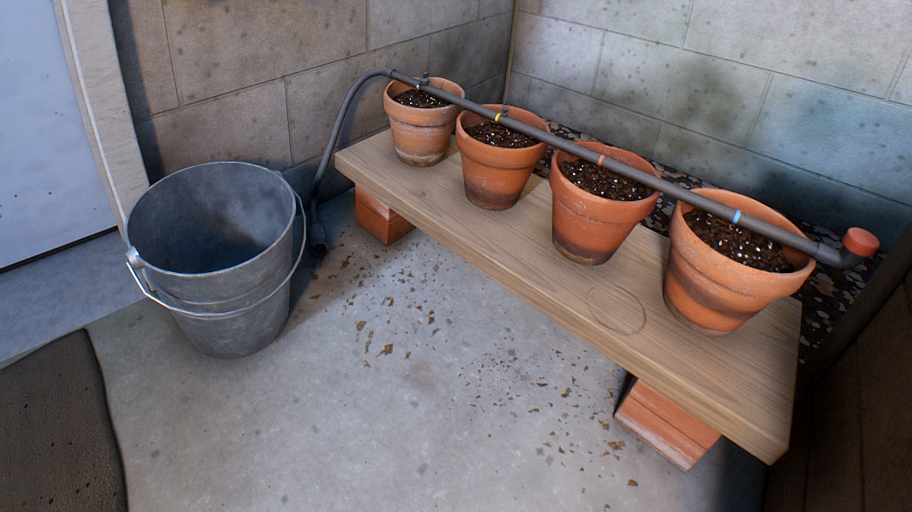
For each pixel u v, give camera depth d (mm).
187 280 452
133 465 408
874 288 311
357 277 713
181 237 649
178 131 669
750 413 305
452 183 711
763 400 313
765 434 286
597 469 391
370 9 867
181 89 654
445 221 621
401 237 808
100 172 709
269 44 738
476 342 575
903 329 251
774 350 356
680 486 359
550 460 407
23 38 608
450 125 725
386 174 744
